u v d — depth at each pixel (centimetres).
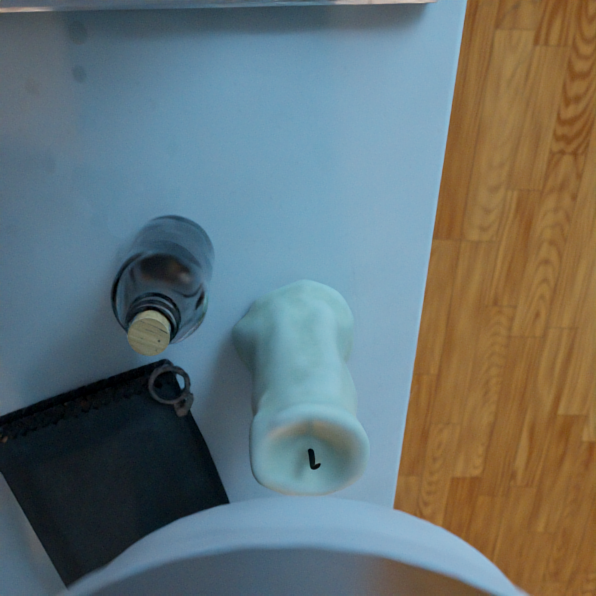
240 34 30.7
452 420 126.2
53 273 35.6
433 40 30.9
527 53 99.5
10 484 37.4
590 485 132.6
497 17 97.4
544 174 107.0
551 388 123.4
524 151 105.4
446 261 113.0
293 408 26.2
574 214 109.7
